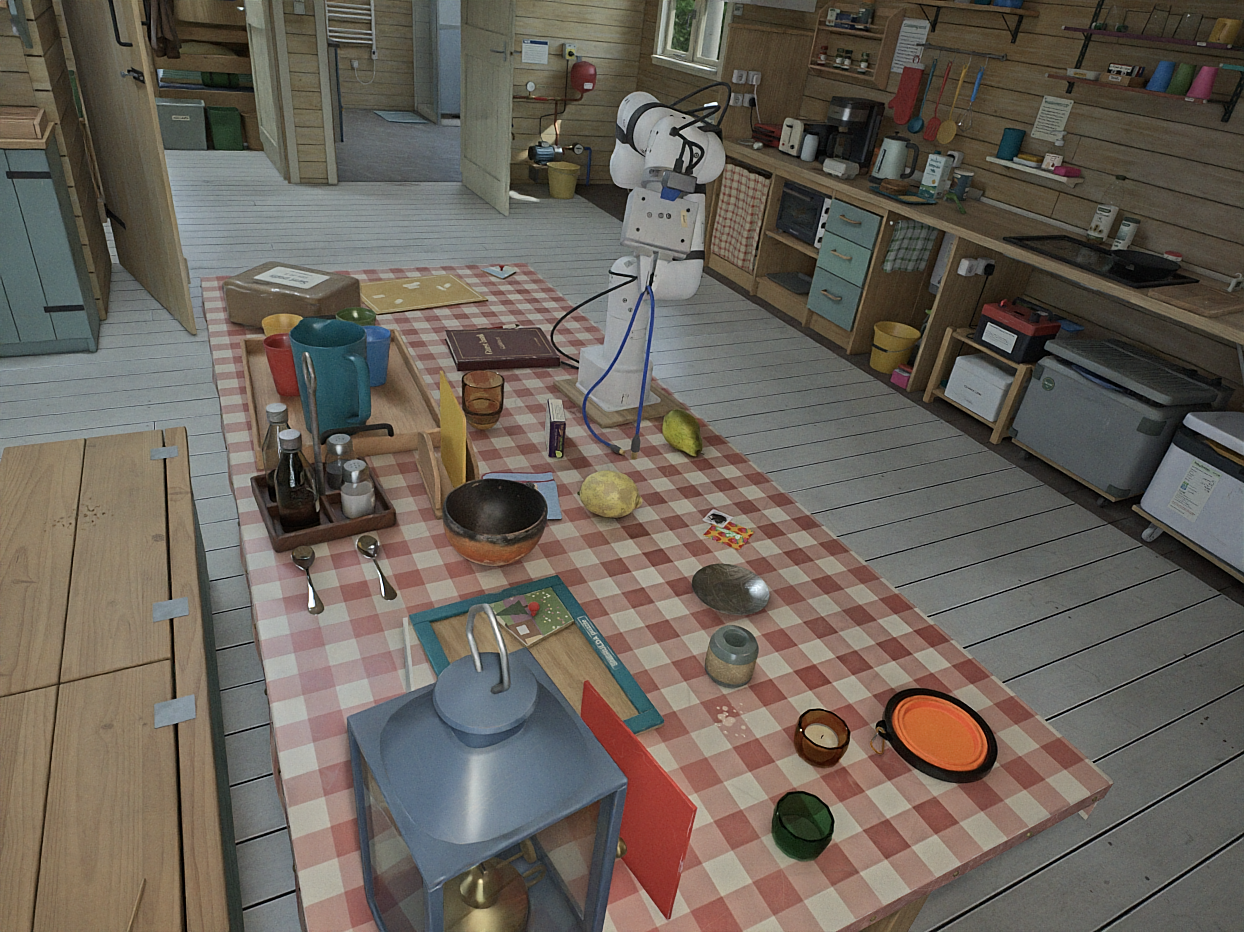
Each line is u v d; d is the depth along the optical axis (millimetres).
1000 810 857
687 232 1212
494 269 2202
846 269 3898
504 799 519
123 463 1747
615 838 589
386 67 8668
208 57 6211
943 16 3849
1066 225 3457
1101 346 3050
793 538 1254
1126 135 3187
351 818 768
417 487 1262
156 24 5792
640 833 718
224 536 2267
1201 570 2665
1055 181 3478
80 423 2692
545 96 6123
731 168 4651
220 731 1529
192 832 1047
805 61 4678
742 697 956
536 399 1569
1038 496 2976
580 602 1071
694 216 1213
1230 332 2451
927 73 3982
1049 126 3461
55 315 3005
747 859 776
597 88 6349
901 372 3707
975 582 2469
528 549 1080
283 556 1085
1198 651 2303
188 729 1182
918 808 848
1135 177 3181
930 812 845
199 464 2561
